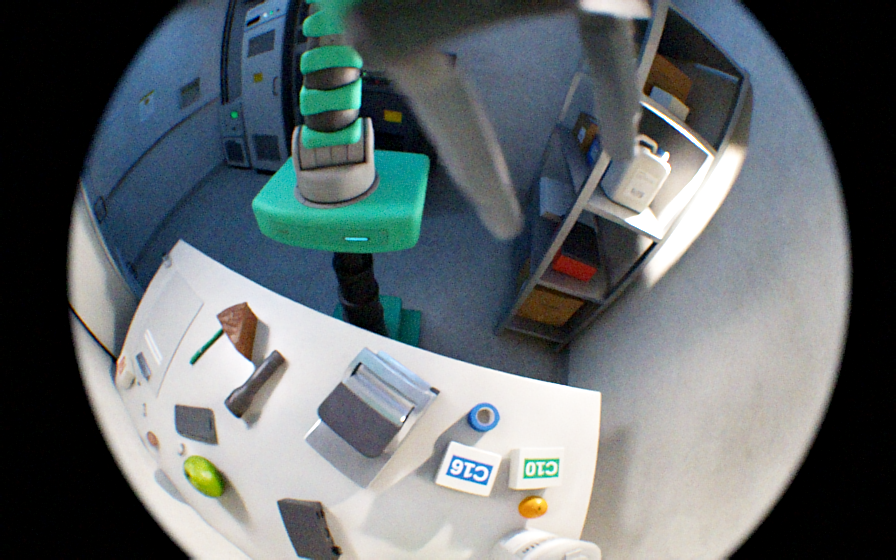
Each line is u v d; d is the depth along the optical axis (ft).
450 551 0.817
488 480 1.046
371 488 1.014
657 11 0.760
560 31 4.216
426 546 0.824
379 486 1.033
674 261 2.481
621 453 2.178
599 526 1.640
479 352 4.758
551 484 1.050
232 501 0.588
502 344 4.947
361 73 4.017
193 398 0.915
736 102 0.956
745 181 1.258
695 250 2.114
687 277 2.187
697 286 1.989
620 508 1.584
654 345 2.470
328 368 1.398
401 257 5.835
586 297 3.671
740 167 1.306
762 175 0.962
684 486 1.004
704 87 1.600
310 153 1.244
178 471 0.430
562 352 4.964
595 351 3.789
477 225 7.030
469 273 5.915
